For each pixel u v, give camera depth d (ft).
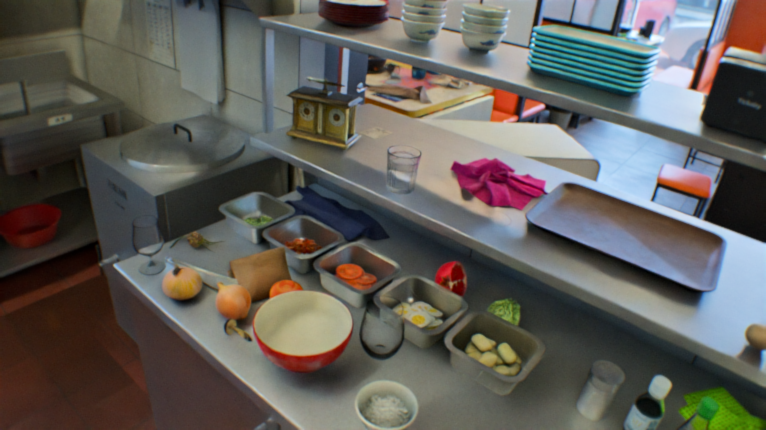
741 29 19.204
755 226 10.567
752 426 2.920
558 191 4.537
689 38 26.817
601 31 16.588
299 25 4.470
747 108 2.699
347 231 4.755
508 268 4.473
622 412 3.196
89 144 5.540
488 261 4.586
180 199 4.901
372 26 4.728
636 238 3.970
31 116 6.594
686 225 4.170
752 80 2.639
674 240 3.996
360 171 4.632
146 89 7.576
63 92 8.158
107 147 5.507
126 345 6.828
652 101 3.274
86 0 8.002
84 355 6.575
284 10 5.189
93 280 7.941
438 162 4.968
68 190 9.349
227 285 3.997
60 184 9.185
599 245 3.825
